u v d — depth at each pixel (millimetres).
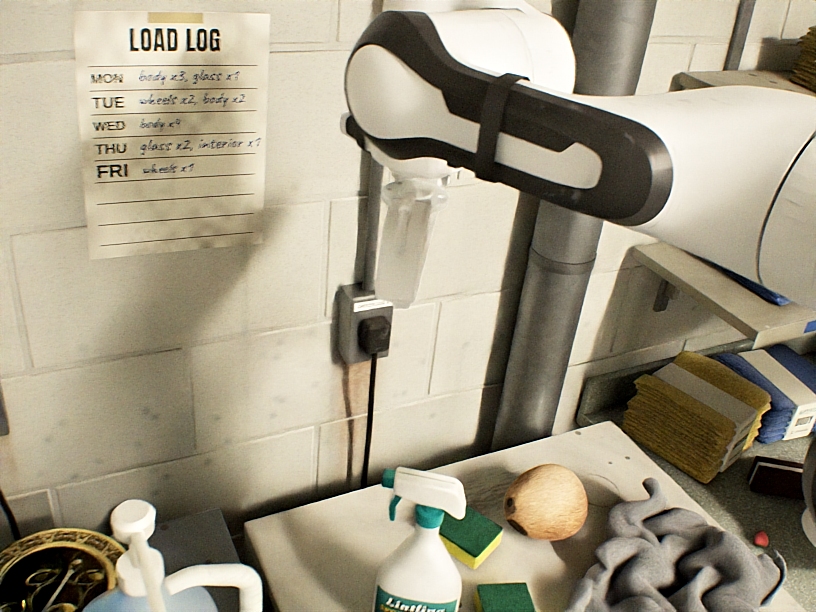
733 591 1054
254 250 1082
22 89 851
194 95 938
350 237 1141
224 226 1042
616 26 1031
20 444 1075
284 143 1022
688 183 430
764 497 1420
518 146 475
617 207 446
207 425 1203
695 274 1332
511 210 1251
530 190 483
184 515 1276
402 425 1395
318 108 1018
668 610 1018
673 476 1448
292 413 1267
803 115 411
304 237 1107
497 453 1337
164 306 1066
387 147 555
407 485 881
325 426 1313
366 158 1087
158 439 1175
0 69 829
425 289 1256
